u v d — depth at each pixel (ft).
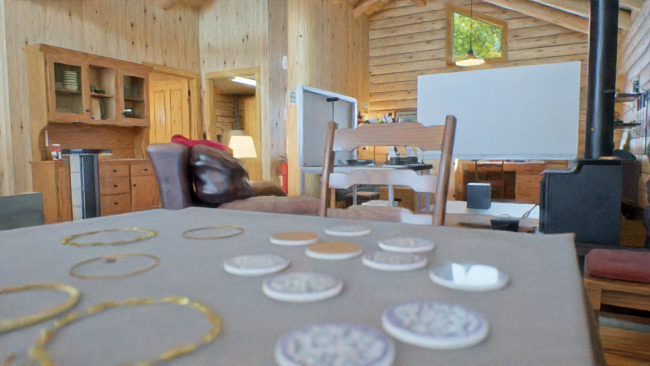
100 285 1.879
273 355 1.220
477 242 2.723
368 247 2.600
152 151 6.986
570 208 9.072
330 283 1.794
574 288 1.709
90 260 2.299
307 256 2.383
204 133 20.897
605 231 8.797
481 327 1.335
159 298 1.705
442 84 16.102
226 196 7.494
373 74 28.572
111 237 2.958
